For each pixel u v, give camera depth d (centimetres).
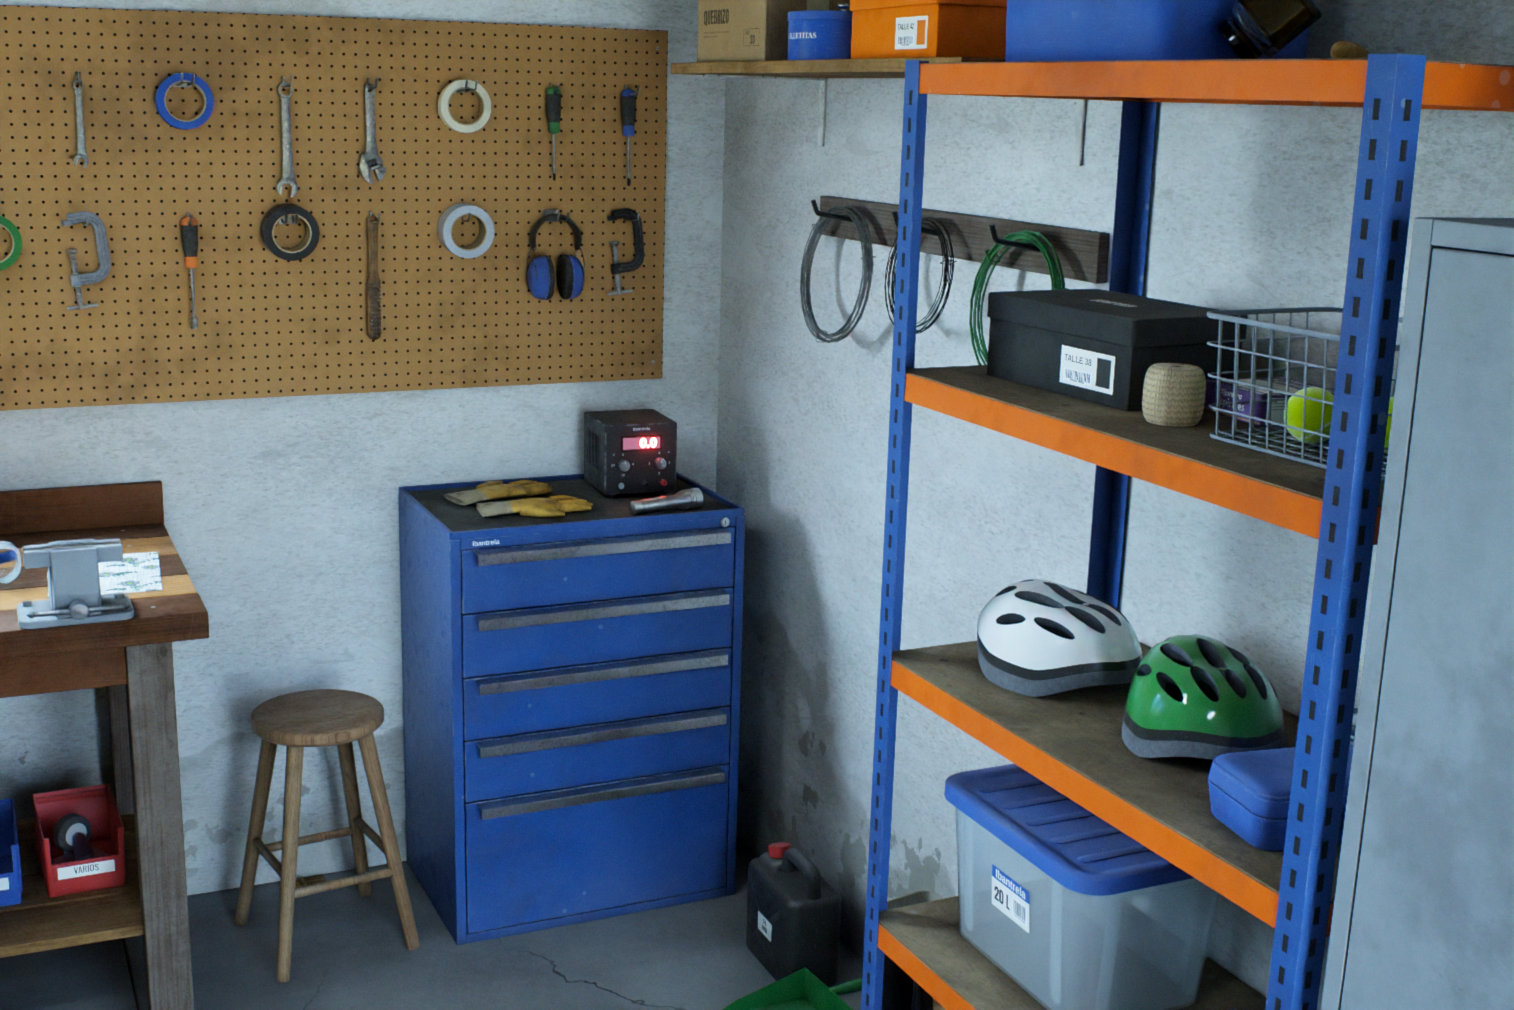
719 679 375.6
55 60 329.8
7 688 292.4
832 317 353.6
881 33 278.7
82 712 362.0
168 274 347.8
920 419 324.1
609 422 376.6
